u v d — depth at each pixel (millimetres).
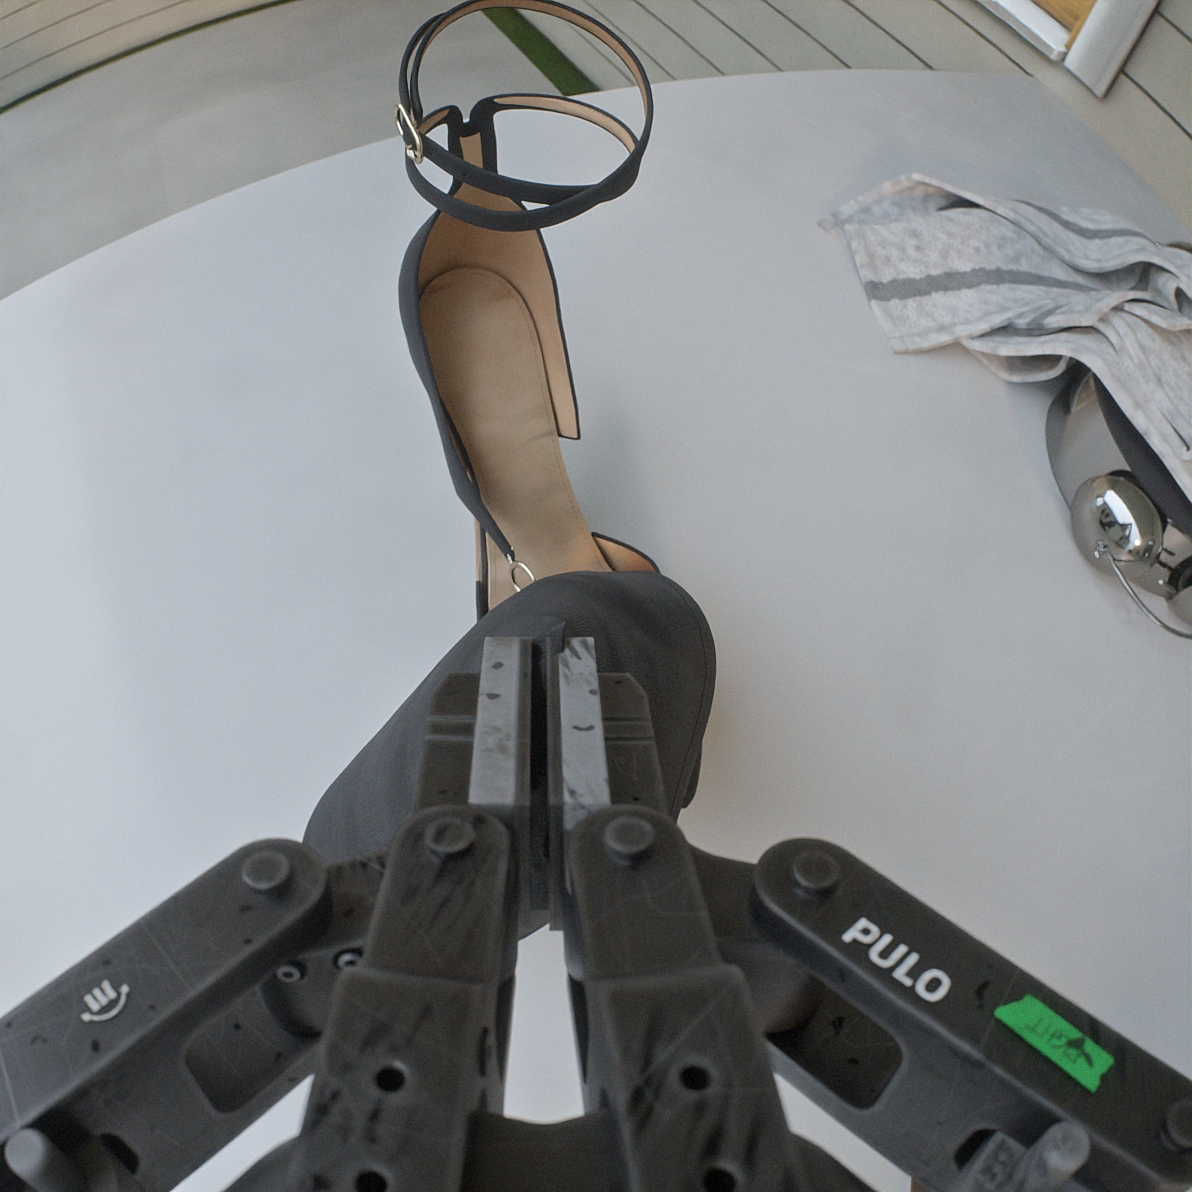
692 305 421
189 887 73
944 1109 63
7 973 260
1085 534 370
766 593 363
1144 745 359
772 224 458
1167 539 352
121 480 347
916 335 429
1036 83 638
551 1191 51
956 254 439
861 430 404
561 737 98
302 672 326
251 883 73
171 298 390
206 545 340
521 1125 57
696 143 482
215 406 367
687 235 443
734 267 438
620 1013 59
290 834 302
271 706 319
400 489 361
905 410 414
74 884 280
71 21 1625
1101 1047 57
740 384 405
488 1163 53
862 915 74
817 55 1164
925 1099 65
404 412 376
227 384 372
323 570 343
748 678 347
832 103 532
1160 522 342
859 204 472
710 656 215
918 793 337
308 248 410
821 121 517
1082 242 453
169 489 348
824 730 343
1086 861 333
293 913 72
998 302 424
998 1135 58
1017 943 316
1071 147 588
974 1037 60
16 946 265
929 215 450
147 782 300
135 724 308
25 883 276
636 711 110
